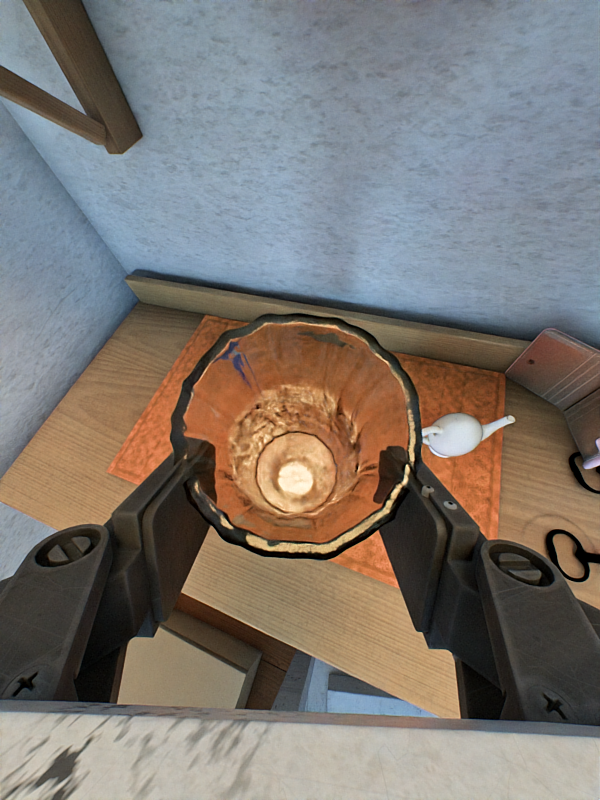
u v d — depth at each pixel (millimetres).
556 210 260
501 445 356
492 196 267
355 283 401
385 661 279
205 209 380
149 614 63
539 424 367
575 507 320
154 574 62
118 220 448
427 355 426
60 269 448
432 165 262
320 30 215
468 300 365
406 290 383
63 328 474
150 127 315
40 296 432
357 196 305
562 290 317
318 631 296
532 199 259
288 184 318
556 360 332
